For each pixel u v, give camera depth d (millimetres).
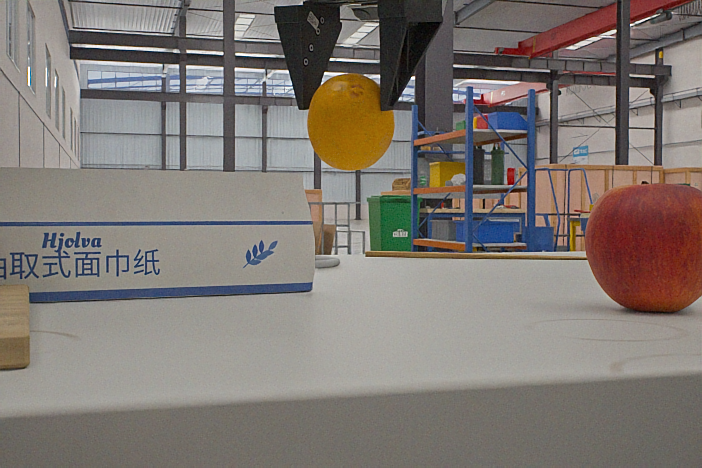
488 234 5765
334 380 256
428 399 253
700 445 280
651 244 406
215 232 501
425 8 682
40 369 273
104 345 321
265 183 517
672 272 407
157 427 231
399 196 8936
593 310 436
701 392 280
